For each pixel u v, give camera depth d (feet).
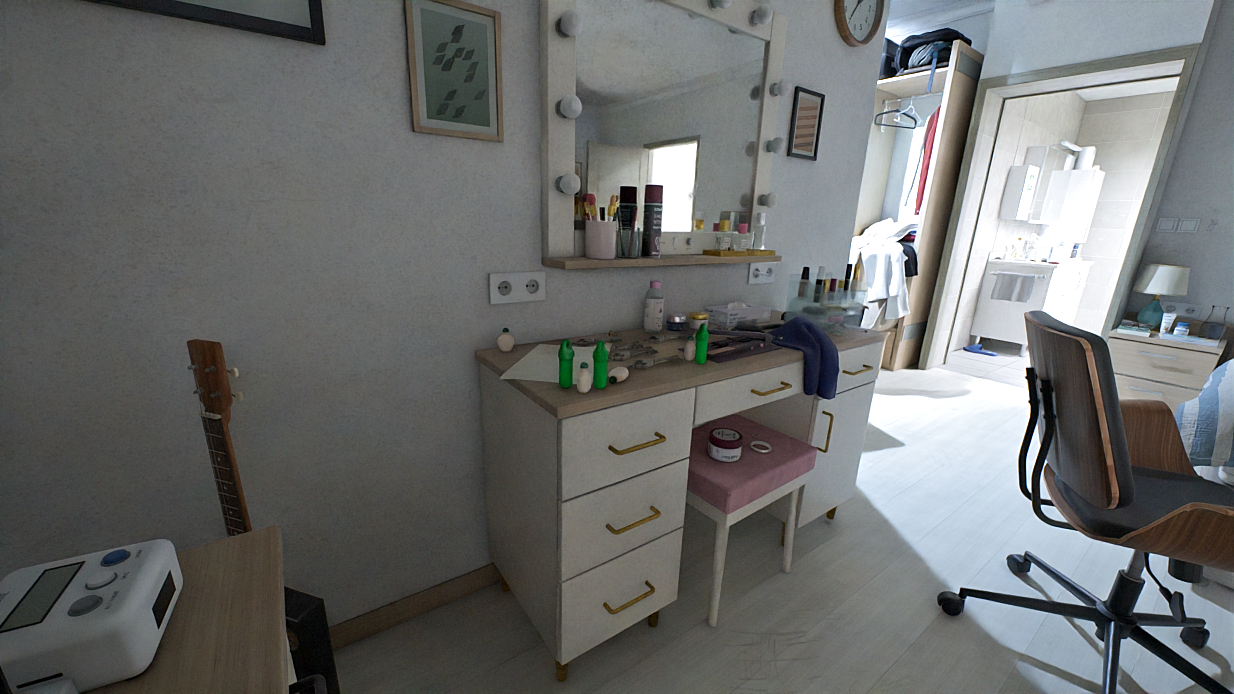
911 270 11.205
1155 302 9.172
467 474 4.334
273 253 3.100
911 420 9.184
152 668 1.238
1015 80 10.145
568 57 3.781
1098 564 5.287
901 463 7.485
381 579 4.094
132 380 2.842
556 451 3.069
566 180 3.826
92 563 1.311
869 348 5.137
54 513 2.775
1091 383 3.155
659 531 3.791
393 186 3.414
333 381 3.497
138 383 2.861
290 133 2.998
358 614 4.049
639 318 5.078
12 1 2.237
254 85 2.840
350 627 3.990
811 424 4.879
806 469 4.590
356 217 3.327
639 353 4.024
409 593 4.284
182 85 2.659
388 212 3.437
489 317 4.088
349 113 3.153
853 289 5.327
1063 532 5.850
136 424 2.901
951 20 11.676
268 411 3.301
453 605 4.484
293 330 3.271
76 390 2.707
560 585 3.321
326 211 3.214
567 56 3.774
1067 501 3.971
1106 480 3.197
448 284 3.816
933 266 12.159
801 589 4.823
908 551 5.437
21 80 2.315
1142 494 3.803
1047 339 3.591
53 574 1.263
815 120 5.941
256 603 1.463
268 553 1.679
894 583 4.937
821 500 5.362
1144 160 15.547
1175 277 8.777
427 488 4.139
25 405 2.599
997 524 5.982
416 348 3.792
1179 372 8.451
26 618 1.123
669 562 3.971
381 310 3.571
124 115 2.556
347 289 3.404
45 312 2.560
